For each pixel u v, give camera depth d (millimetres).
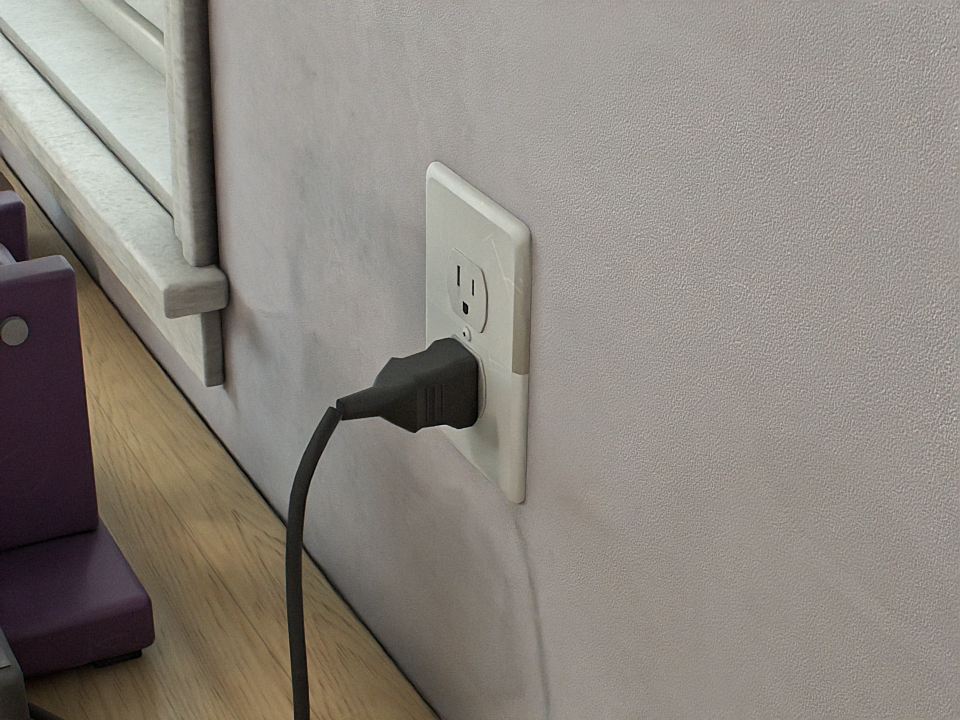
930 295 488
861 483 533
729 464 598
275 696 882
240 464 1087
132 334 1234
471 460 771
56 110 1279
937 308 486
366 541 919
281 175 924
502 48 682
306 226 906
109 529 1014
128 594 888
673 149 590
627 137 614
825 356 538
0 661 745
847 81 501
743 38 542
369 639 926
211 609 947
